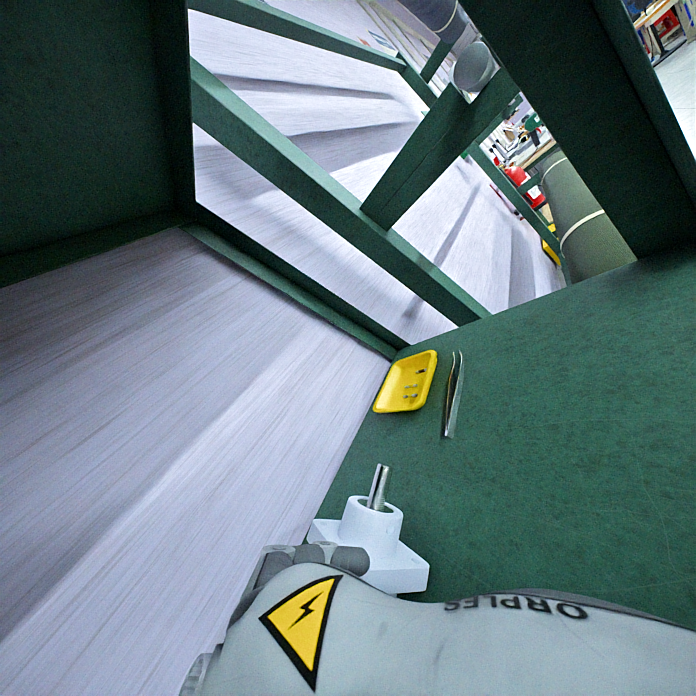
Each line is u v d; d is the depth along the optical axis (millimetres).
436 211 846
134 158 219
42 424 188
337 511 232
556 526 112
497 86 210
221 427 252
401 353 402
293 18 526
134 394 225
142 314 253
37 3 125
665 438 107
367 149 732
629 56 110
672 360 126
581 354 166
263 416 278
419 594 133
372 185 656
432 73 1047
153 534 197
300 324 355
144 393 229
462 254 821
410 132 1053
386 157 789
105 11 144
